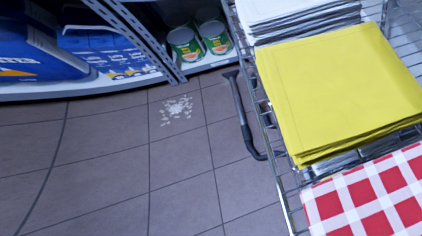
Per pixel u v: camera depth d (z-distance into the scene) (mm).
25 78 1452
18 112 1528
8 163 1382
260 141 1448
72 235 1203
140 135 1459
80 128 1480
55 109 1543
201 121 1515
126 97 1602
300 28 440
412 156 268
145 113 1540
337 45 400
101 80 1535
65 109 1544
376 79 363
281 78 361
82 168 1358
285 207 298
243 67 418
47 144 1430
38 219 1247
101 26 1405
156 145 1426
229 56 1668
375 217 237
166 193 1283
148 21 1745
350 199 245
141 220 1217
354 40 406
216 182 1316
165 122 1508
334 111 332
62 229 1218
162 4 1699
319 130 315
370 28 420
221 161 1379
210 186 1305
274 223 1212
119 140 1441
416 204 244
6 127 1481
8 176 1350
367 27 422
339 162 757
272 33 421
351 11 466
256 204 1259
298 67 373
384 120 323
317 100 341
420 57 753
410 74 366
